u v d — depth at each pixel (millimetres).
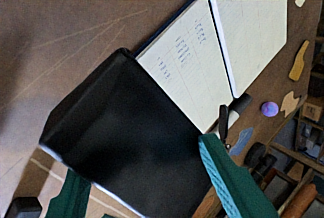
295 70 590
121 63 120
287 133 4042
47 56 207
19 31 186
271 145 1947
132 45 258
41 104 222
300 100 729
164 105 135
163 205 142
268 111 530
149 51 265
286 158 4801
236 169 111
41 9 189
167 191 141
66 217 104
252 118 550
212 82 369
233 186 103
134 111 124
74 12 206
